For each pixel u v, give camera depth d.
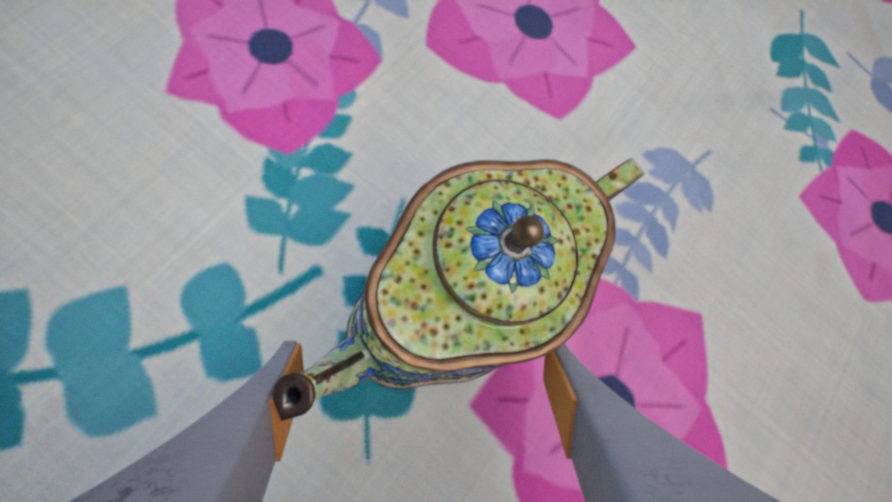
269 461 0.119
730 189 0.221
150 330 0.158
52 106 0.171
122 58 0.180
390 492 0.160
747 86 0.239
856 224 0.230
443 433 0.168
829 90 0.250
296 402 0.117
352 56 0.200
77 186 0.165
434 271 0.128
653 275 0.201
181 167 0.174
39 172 0.164
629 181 0.152
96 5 0.184
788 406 0.197
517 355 0.126
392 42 0.205
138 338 0.157
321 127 0.189
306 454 0.158
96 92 0.175
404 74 0.202
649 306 0.197
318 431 0.160
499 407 0.174
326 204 0.181
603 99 0.220
